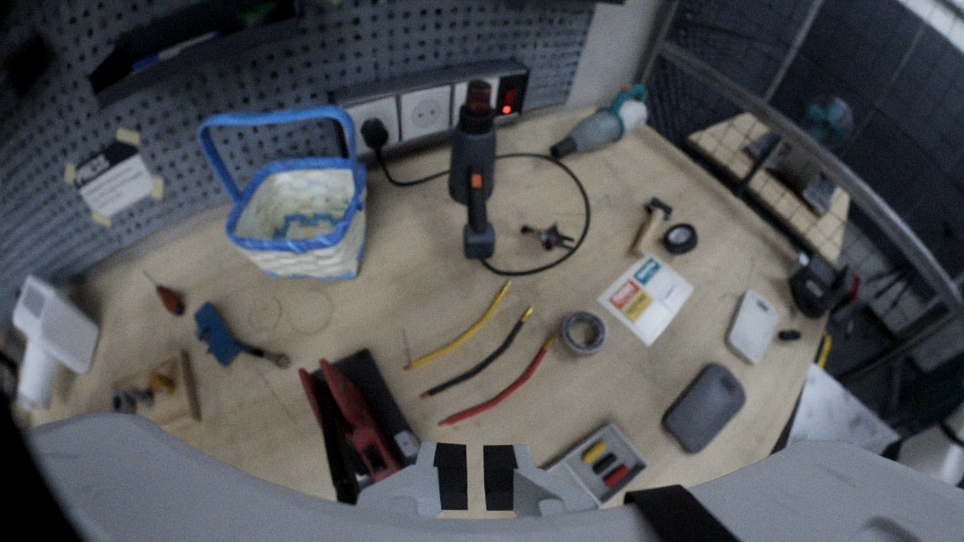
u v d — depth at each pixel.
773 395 0.403
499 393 0.346
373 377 0.305
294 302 0.339
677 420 0.349
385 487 0.052
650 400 0.376
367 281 0.398
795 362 0.453
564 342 0.396
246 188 0.311
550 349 0.403
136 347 0.169
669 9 0.767
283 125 0.366
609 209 0.617
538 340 0.408
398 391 0.313
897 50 1.229
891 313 1.645
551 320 0.433
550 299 0.456
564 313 0.445
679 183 0.735
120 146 0.163
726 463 0.319
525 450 0.085
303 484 0.194
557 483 0.067
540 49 0.609
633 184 0.688
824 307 0.513
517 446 0.087
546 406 0.347
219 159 0.259
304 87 0.358
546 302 0.451
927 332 0.440
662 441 0.337
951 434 0.148
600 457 0.310
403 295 0.401
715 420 0.354
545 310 0.442
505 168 0.627
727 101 1.569
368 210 0.479
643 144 0.816
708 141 1.293
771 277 0.590
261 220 0.338
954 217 1.161
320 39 0.332
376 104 0.413
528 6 0.519
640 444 0.331
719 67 1.220
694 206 0.689
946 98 1.052
